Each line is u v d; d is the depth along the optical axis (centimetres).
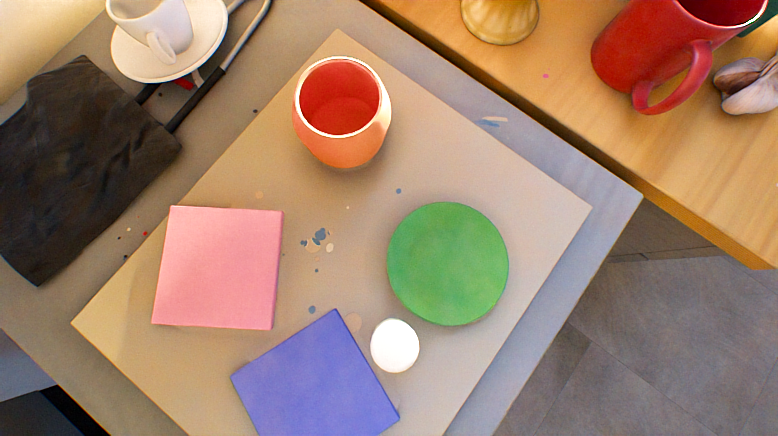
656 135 35.5
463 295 30.2
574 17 38.2
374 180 33.0
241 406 29.1
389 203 32.5
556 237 31.9
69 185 33.8
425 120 34.2
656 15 28.9
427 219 30.8
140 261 31.4
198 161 34.9
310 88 29.9
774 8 32.5
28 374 69.5
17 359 64.2
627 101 36.2
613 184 34.5
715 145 35.3
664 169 34.8
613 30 33.7
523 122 35.7
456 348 30.0
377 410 28.3
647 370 105.7
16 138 35.0
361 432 28.0
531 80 36.7
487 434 30.0
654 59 31.4
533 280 31.1
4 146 34.9
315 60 35.4
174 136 35.3
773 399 104.1
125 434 30.0
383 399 28.5
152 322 29.6
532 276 31.2
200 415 28.9
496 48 37.4
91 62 36.7
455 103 36.1
